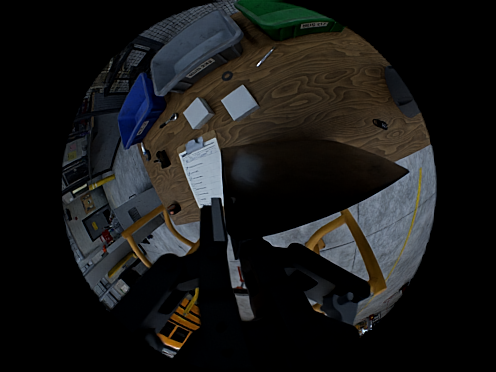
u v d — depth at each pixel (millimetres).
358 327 3080
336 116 314
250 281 56
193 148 488
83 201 2599
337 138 341
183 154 524
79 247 1614
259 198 84
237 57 312
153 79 291
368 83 210
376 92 211
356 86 239
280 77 315
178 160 550
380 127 254
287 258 54
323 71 261
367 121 276
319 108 323
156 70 287
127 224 1152
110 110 945
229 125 428
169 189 643
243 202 81
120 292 2686
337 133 335
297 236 1494
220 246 52
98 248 2676
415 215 766
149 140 564
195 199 602
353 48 155
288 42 239
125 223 1129
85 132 656
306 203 74
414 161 622
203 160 506
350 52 174
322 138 358
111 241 963
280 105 357
